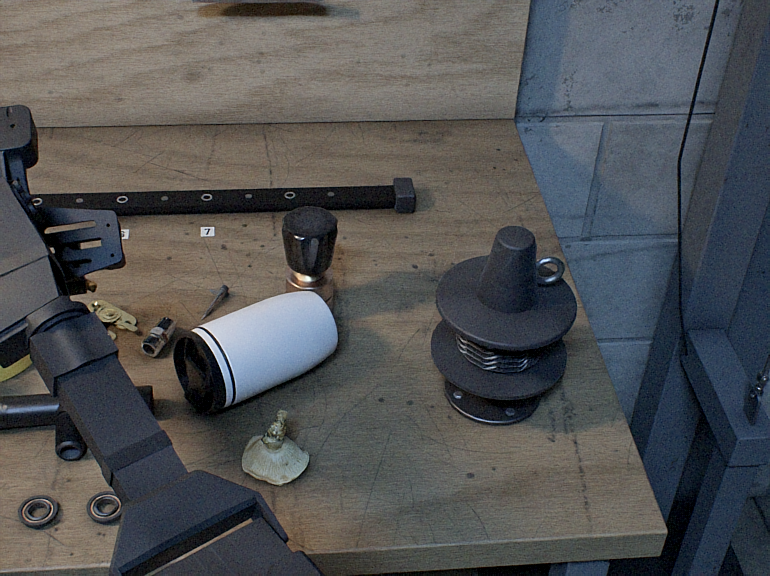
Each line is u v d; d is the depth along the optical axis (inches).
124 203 54.70
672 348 72.52
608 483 43.66
